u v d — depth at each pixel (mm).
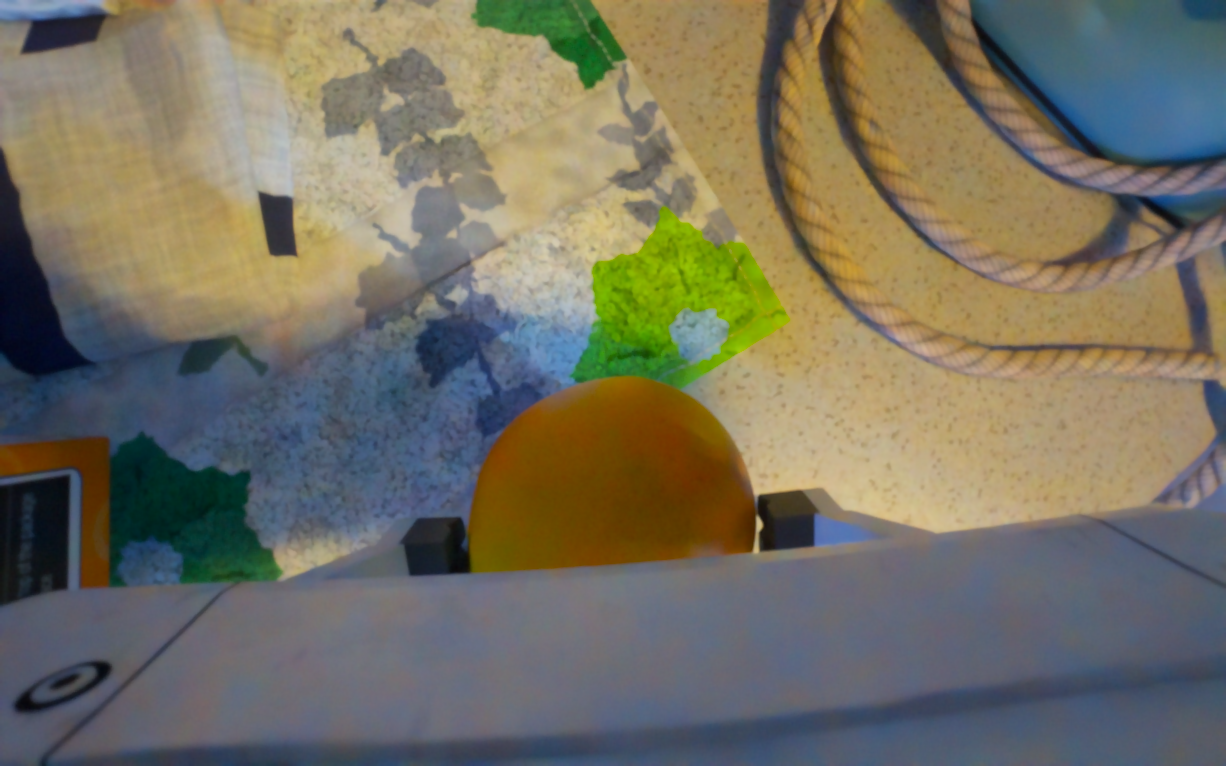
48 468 135
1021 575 80
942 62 209
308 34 171
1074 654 64
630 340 182
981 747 56
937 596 78
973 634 69
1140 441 214
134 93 142
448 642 76
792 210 191
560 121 182
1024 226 210
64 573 139
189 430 161
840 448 194
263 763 59
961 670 63
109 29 147
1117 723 57
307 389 167
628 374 181
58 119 141
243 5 151
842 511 128
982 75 200
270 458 164
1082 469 209
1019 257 209
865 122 193
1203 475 228
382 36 175
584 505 117
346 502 167
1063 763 53
